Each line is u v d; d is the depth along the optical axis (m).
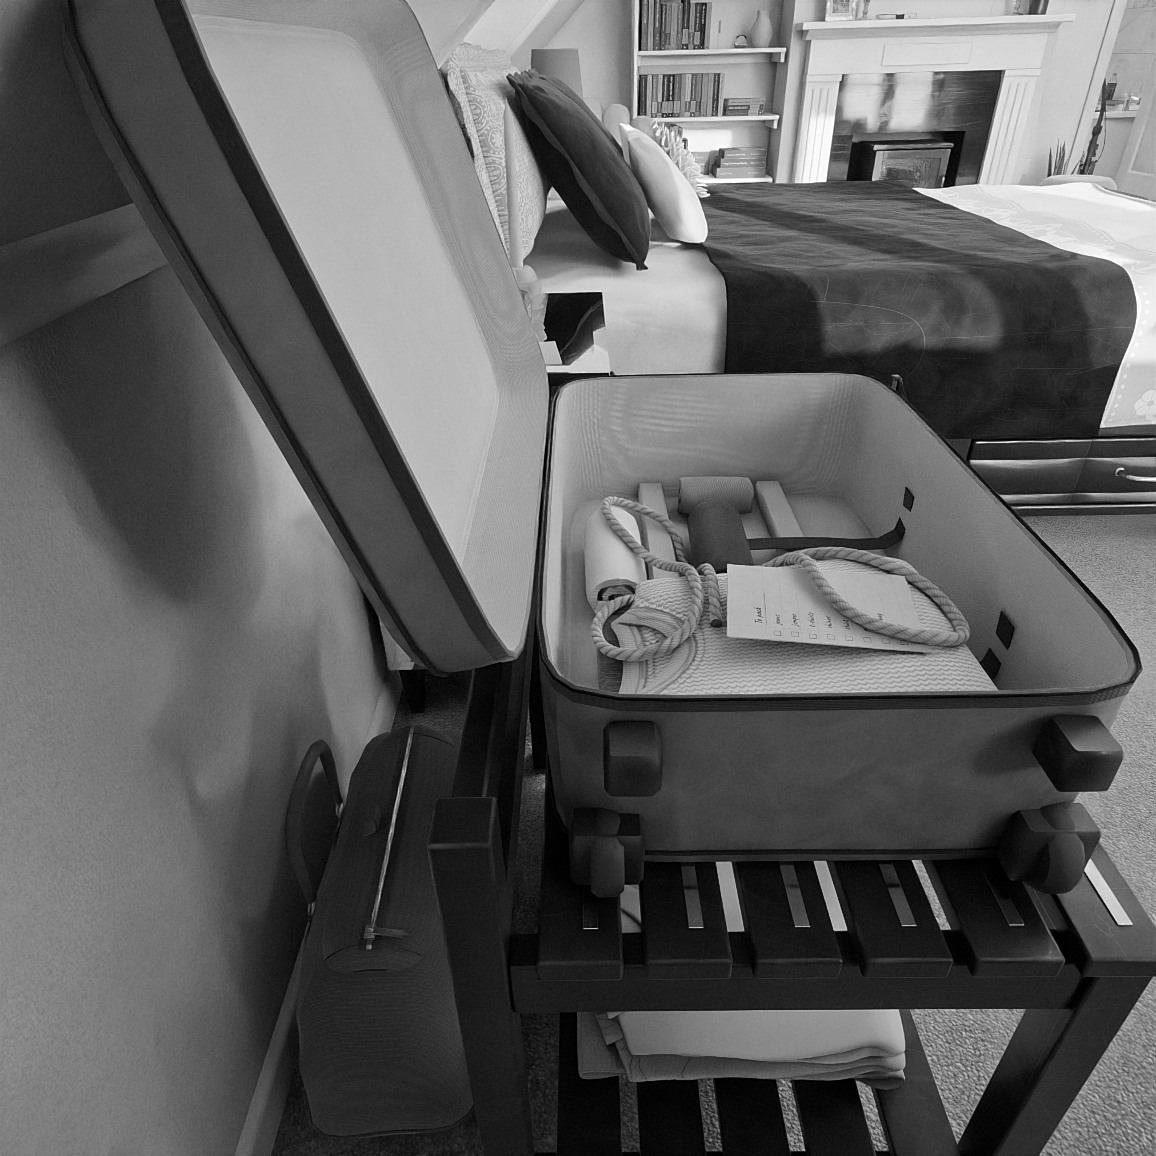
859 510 0.989
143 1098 0.653
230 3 0.469
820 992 0.548
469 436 0.752
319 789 1.082
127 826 0.634
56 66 0.370
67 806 0.563
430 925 0.829
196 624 0.750
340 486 0.402
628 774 0.465
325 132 0.598
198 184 0.328
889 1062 0.730
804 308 1.545
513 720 0.732
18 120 0.377
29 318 0.518
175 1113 0.702
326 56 0.652
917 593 0.672
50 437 0.551
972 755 0.503
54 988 0.547
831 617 0.632
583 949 0.521
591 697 0.485
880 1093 0.756
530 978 0.539
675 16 4.106
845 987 0.545
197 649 0.751
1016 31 4.040
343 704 1.193
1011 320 1.540
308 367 0.369
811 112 4.229
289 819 0.830
